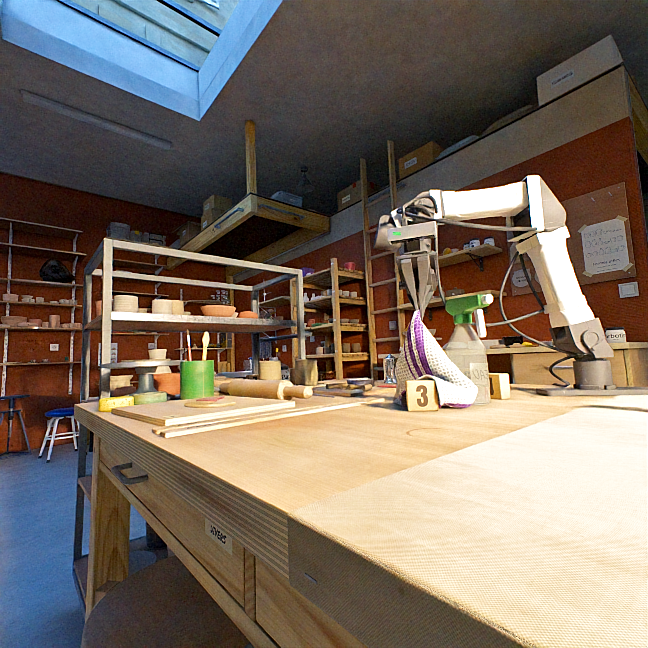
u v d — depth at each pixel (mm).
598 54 2298
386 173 4721
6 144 3872
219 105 3377
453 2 2517
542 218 755
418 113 3601
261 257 5160
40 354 4425
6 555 1825
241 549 357
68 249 4719
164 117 3512
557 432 414
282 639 299
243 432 491
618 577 151
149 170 4429
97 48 3067
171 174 4534
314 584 201
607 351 735
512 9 2595
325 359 3939
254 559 340
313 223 3975
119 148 3979
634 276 2064
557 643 118
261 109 3448
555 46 2924
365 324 3555
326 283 3920
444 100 3441
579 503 222
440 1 2505
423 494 243
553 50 2960
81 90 3161
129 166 4331
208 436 475
